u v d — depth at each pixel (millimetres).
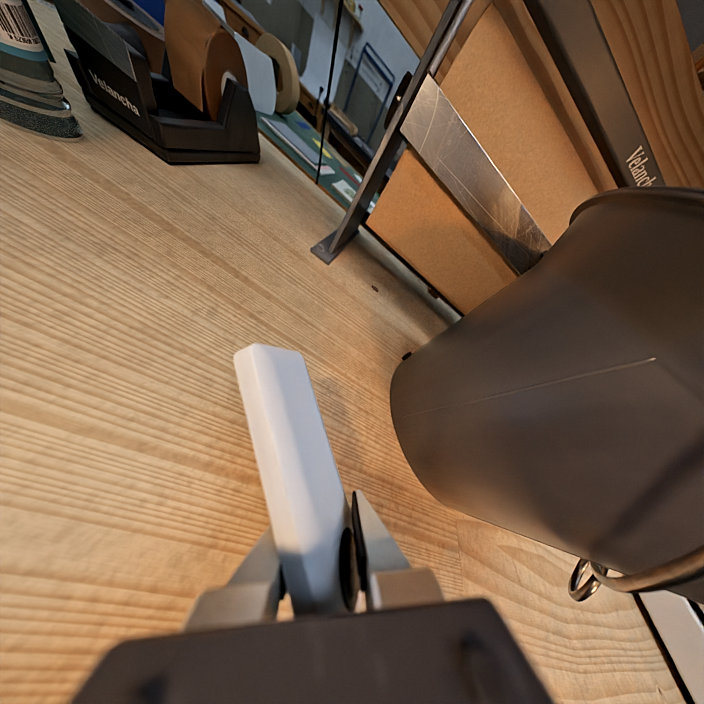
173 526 97
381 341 292
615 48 234
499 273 275
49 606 72
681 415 68
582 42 188
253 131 302
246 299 191
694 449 66
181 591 90
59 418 94
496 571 200
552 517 108
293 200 360
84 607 76
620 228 89
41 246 122
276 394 70
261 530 115
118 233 153
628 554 90
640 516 80
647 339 75
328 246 332
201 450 117
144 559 88
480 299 312
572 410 92
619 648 252
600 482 87
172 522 98
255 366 68
